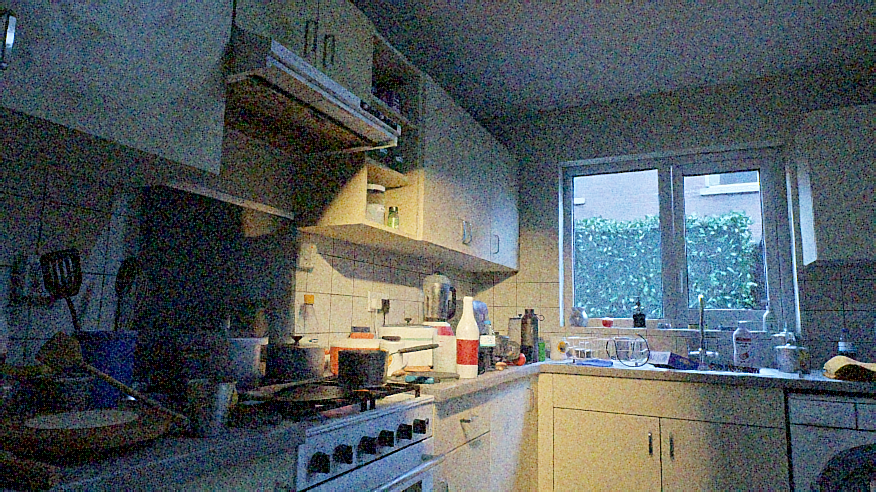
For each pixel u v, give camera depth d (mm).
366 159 1787
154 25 1062
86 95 935
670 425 2313
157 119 1059
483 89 3100
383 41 1920
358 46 1733
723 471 2206
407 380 1673
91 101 942
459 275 3244
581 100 3221
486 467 1917
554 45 2588
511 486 2165
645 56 2674
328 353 1887
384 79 2220
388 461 1297
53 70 887
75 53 921
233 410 1052
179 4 1117
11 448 678
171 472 747
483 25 2427
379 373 1437
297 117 1512
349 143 1727
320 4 1557
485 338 2124
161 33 1075
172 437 868
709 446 2239
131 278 1207
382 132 1641
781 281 2813
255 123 1567
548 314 3205
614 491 2374
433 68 2854
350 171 1797
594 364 2503
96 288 1257
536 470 2510
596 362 2570
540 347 2698
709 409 2258
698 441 2259
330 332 2064
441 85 3060
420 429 1412
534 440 2499
